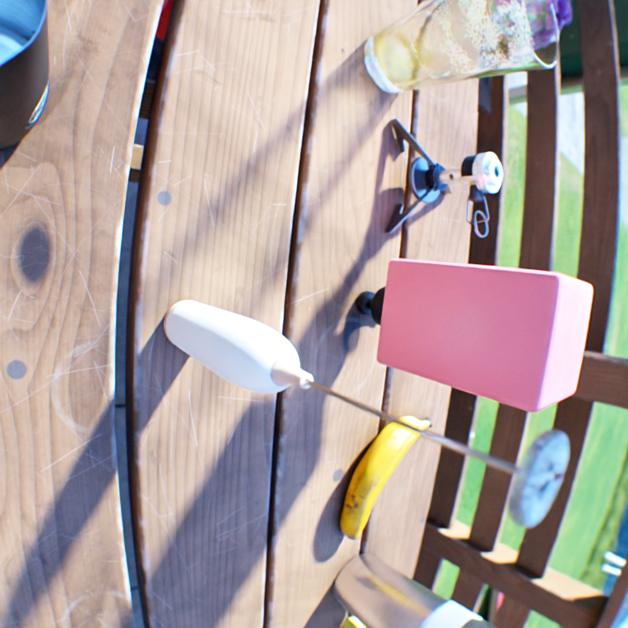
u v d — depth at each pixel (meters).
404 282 0.268
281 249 0.293
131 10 0.196
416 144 0.341
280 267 0.295
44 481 0.202
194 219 0.248
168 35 0.232
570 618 0.716
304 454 0.333
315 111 0.295
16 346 0.188
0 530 0.184
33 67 0.120
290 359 0.158
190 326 0.205
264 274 0.287
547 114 0.856
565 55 1.154
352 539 0.368
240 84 0.252
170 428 0.254
